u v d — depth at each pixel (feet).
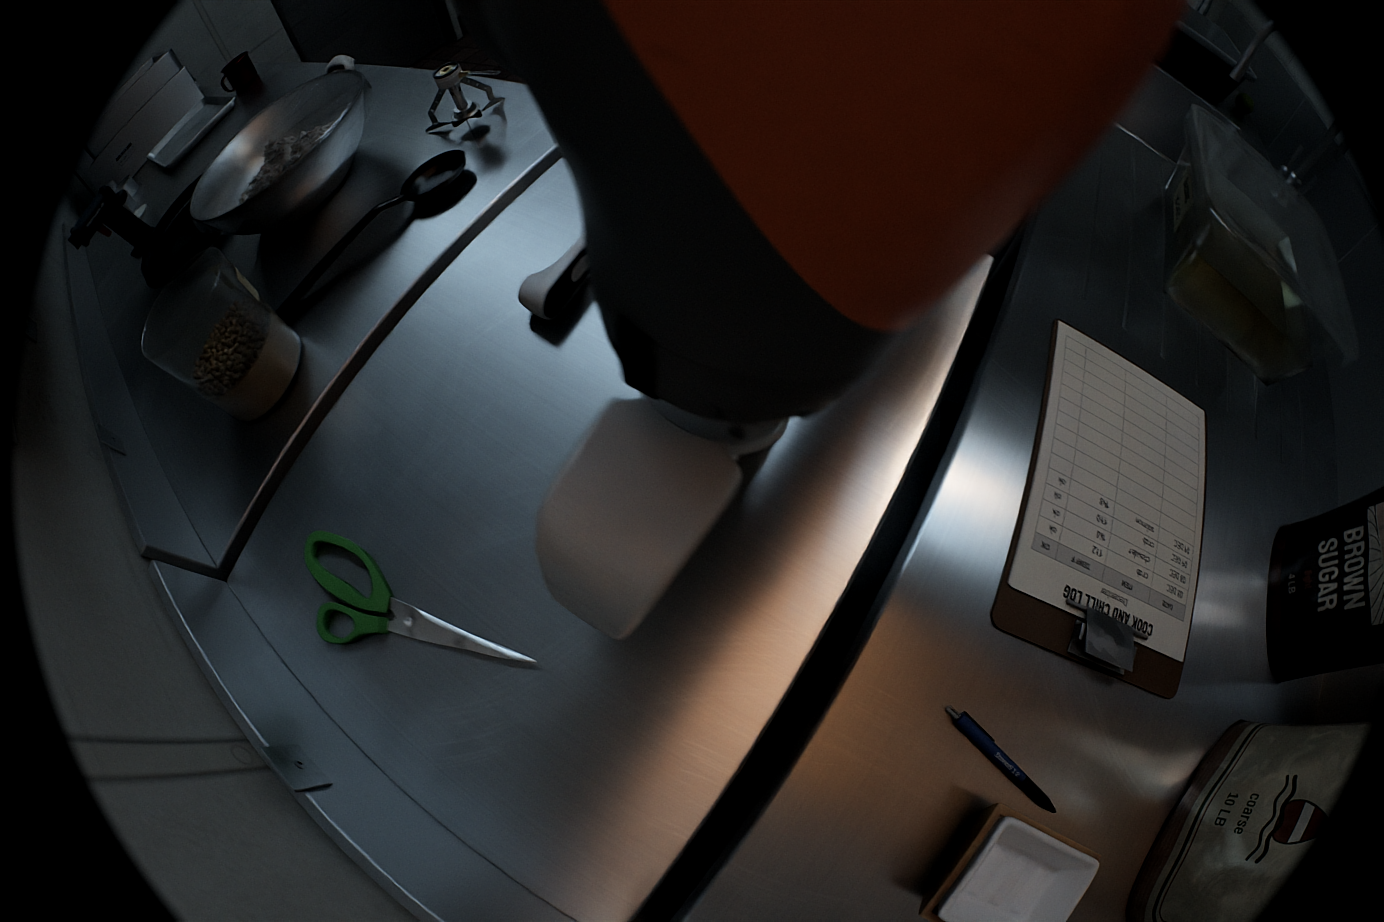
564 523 0.581
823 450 1.375
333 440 1.391
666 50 0.197
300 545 1.275
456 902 0.773
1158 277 1.644
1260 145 2.362
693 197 0.278
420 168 1.737
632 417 0.644
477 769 1.090
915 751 1.109
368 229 1.706
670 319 0.403
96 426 1.024
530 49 0.237
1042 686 1.148
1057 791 1.043
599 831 1.047
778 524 1.308
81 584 0.601
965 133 0.195
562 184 1.734
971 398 1.485
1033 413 1.415
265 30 4.250
